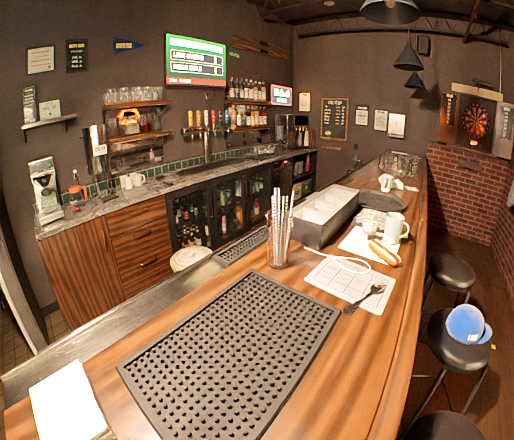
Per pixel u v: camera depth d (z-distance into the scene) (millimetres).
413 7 790
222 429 314
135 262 1977
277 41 3866
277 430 318
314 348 454
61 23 1320
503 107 2264
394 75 3352
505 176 2592
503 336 1481
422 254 751
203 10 2535
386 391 354
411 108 3346
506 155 2397
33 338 1200
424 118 3258
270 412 337
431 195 3500
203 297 605
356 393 367
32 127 1326
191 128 2562
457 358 705
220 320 525
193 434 303
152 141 2488
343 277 678
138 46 2039
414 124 3392
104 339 460
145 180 2393
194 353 445
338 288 635
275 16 3656
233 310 565
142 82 2208
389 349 445
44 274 1704
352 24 3479
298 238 866
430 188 3484
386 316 531
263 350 462
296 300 598
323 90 4216
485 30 2149
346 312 550
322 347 467
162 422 312
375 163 2488
